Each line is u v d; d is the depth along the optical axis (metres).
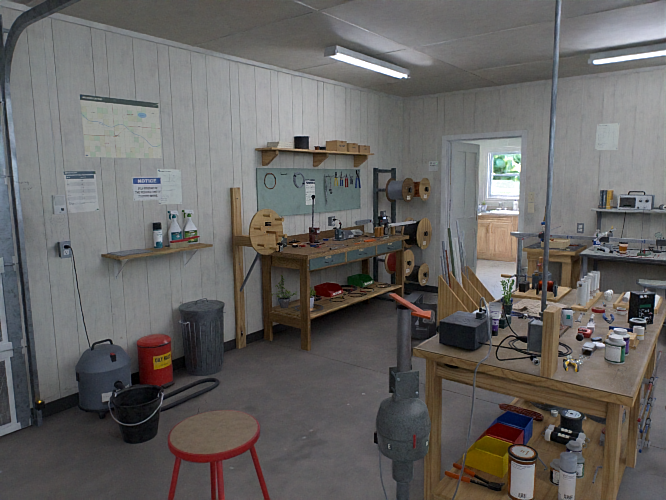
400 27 3.564
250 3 3.043
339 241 5.280
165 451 2.875
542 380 1.758
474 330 2.001
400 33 3.712
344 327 5.228
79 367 3.230
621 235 5.284
